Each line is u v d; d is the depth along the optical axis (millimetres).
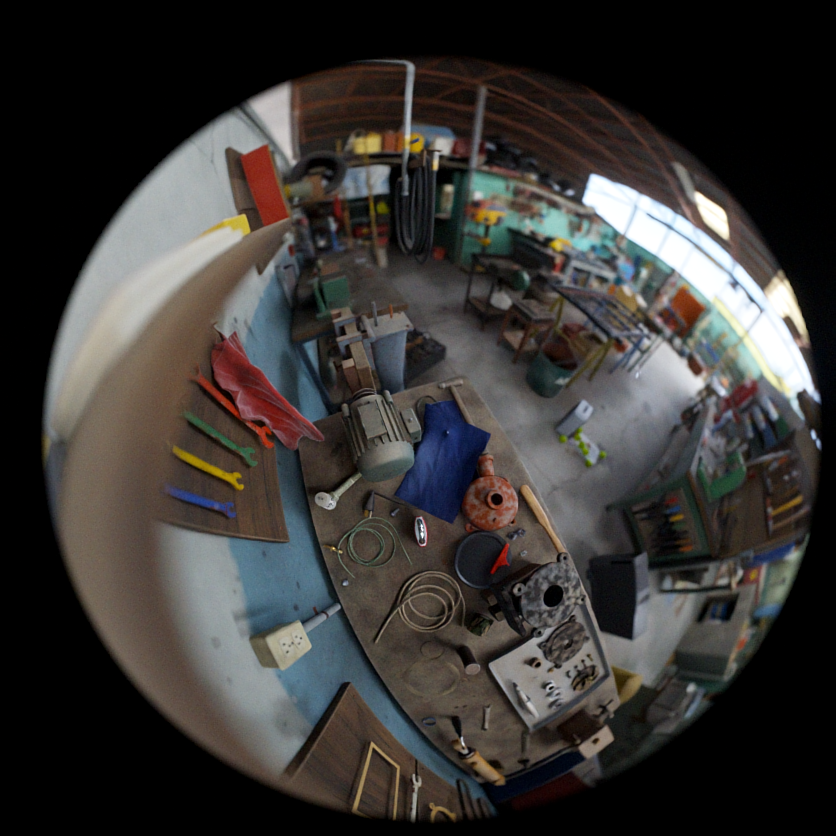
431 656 389
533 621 309
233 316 374
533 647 391
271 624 209
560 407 1876
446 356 2072
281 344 773
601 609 935
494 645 405
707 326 2825
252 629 165
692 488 645
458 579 500
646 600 668
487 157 2003
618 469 1604
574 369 1680
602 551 1265
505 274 1687
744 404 858
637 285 3212
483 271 3228
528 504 572
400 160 1311
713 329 2609
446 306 2547
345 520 556
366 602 456
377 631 418
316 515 553
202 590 125
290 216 433
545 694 290
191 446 190
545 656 369
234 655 101
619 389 2116
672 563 759
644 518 999
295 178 722
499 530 566
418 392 767
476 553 529
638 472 1597
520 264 1858
